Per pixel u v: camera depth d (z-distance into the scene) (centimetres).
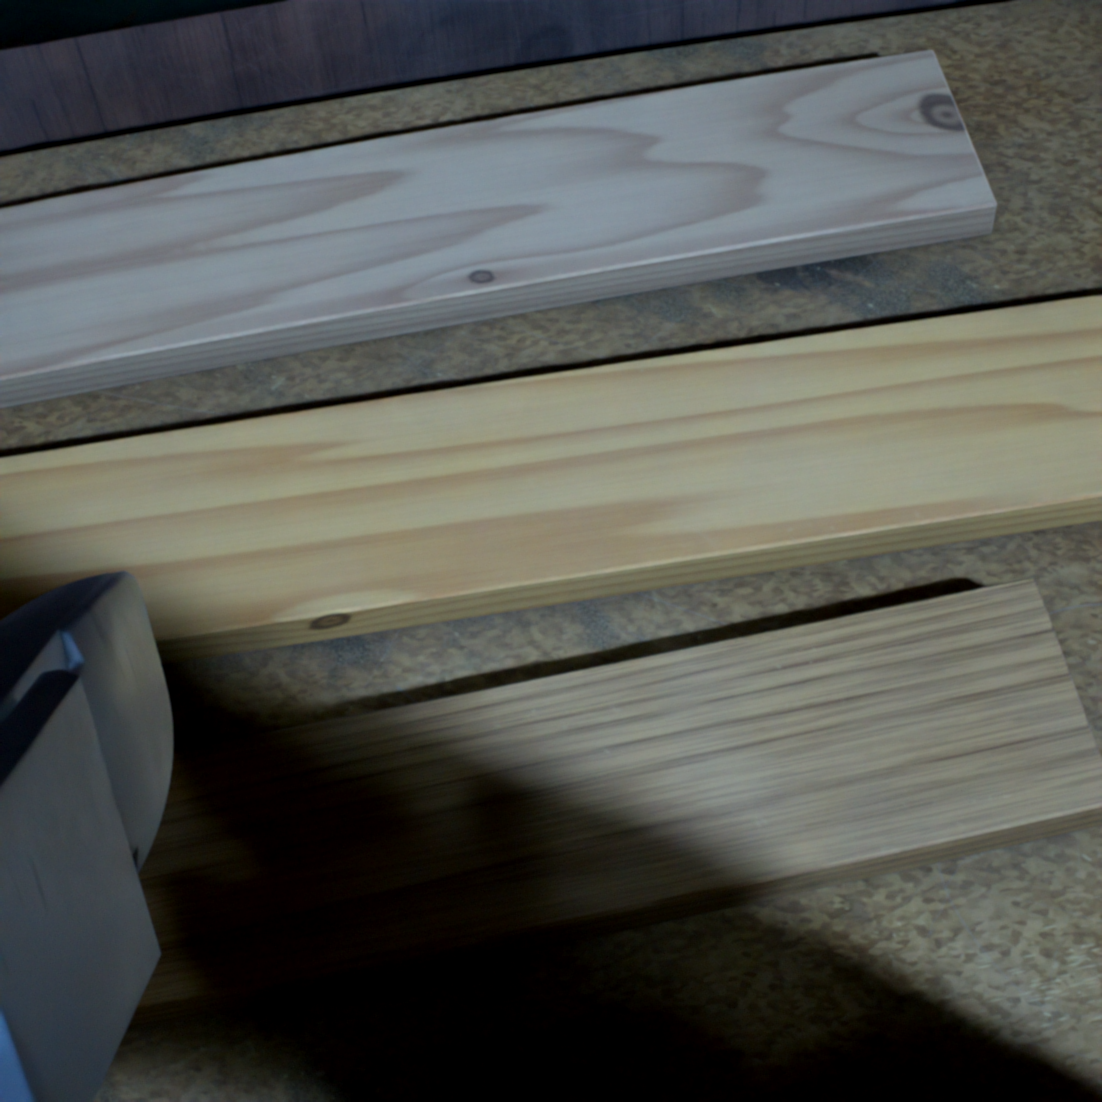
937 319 77.2
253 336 78.4
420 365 79.4
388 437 75.3
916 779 67.3
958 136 82.0
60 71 86.8
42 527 73.9
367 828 67.2
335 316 78.5
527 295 79.5
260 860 66.7
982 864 67.6
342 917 65.5
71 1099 14.6
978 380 75.6
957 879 67.4
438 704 69.5
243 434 75.7
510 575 72.0
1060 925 66.3
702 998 65.6
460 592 71.8
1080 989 65.2
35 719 15.6
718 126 82.8
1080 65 86.5
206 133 86.4
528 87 87.0
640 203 80.8
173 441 75.6
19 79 86.7
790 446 74.4
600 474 74.1
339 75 90.1
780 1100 63.7
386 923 65.4
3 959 13.9
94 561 73.0
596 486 73.8
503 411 75.7
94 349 78.1
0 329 78.8
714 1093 63.9
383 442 75.2
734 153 82.0
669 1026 65.2
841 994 65.5
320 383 79.1
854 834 66.3
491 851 66.6
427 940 65.0
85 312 79.1
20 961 14.1
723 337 79.5
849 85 83.7
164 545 73.3
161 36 86.2
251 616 71.6
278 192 81.9
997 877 67.3
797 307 80.1
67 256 80.6
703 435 74.8
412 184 81.8
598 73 87.2
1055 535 74.2
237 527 73.5
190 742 71.2
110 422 78.6
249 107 90.7
